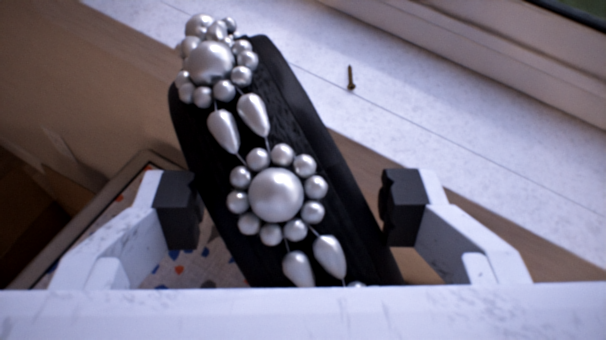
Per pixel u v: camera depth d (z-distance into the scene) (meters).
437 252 0.114
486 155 0.345
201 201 0.129
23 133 1.186
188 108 0.128
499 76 0.383
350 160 0.417
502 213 0.318
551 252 0.316
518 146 0.352
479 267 0.094
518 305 0.079
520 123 0.365
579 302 0.079
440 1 0.366
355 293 0.082
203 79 0.118
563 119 0.371
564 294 0.081
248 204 0.108
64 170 1.262
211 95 0.117
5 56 0.780
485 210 0.321
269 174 0.103
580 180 0.339
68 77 0.691
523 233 0.317
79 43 0.577
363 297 0.081
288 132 0.116
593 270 0.306
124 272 0.098
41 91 0.820
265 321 0.076
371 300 0.080
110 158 0.909
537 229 0.313
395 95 0.371
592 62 0.336
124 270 0.107
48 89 0.789
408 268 0.560
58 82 0.733
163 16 0.402
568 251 0.306
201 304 0.079
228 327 0.075
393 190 0.116
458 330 0.075
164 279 0.532
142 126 0.679
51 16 0.525
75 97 0.743
